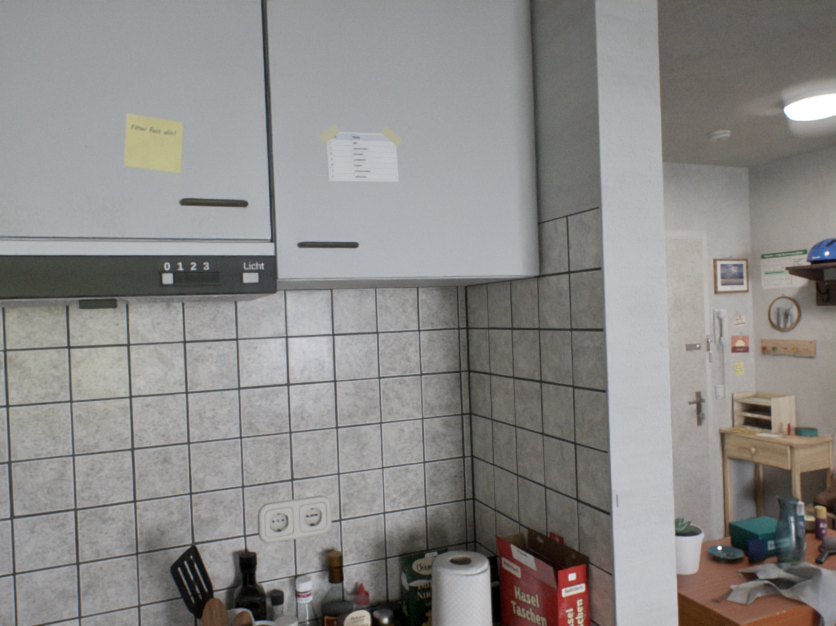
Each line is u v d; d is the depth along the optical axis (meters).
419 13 1.087
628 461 1.030
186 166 0.943
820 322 3.535
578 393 1.093
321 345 1.345
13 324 1.133
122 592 1.198
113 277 0.881
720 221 3.837
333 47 1.029
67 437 1.165
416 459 1.426
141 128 0.919
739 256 3.894
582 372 1.079
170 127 0.934
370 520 1.384
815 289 3.555
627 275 1.031
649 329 1.048
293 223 1.003
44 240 0.894
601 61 1.013
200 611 1.061
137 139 0.917
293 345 1.322
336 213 1.029
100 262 0.875
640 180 1.042
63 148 0.883
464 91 1.118
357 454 1.374
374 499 1.388
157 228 0.928
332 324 1.355
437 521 1.445
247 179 0.976
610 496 1.022
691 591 1.796
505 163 1.149
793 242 3.666
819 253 3.242
